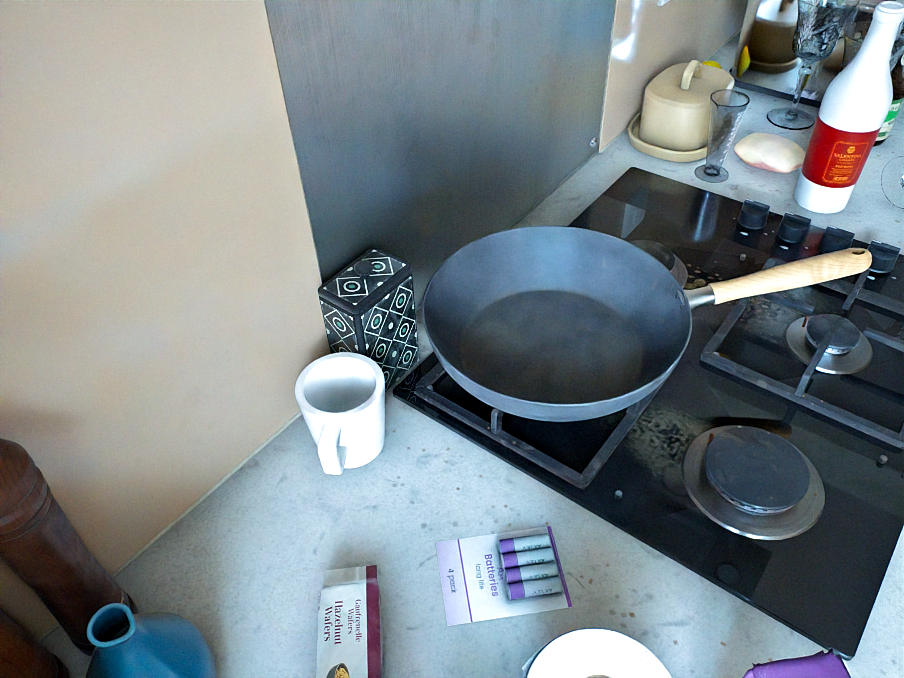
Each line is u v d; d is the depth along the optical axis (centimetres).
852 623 63.2
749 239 102.1
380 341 79.7
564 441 78.4
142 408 64.3
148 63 51.6
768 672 42.9
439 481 76.3
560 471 74.5
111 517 66.7
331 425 71.1
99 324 57.2
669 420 79.8
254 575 69.5
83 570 58.2
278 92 62.1
